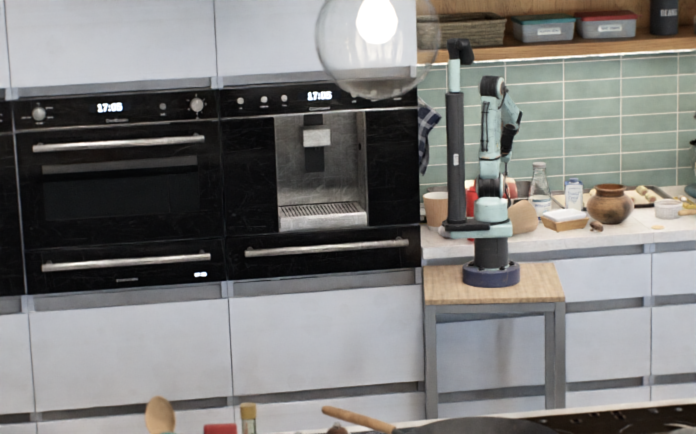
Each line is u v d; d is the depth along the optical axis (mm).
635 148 6305
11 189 5418
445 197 5885
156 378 5620
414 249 5651
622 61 6226
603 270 5762
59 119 5393
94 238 5490
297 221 5574
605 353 5828
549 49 5882
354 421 3812
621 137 6288
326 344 5678
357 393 5781
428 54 5825
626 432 3979
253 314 5620
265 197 5541
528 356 5790
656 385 5888
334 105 5509
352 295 5655
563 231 5788
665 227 5795
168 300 5618
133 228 5501
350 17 5455
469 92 6170
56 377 5571
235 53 5427
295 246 5591
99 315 5547
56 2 5314
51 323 5530
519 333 5767
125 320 5563
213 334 5615
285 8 5419
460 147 5302
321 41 5458
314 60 5468
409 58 5511
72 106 5390
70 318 5535
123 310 5555
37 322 5522
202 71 5425
